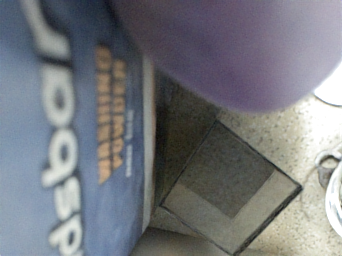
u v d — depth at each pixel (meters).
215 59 0.072
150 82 0.172
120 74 0.125
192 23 0.060
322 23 0.063
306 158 0.259
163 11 0.064
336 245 0.297
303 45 0.066
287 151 0.259
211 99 0.102
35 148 0.078
